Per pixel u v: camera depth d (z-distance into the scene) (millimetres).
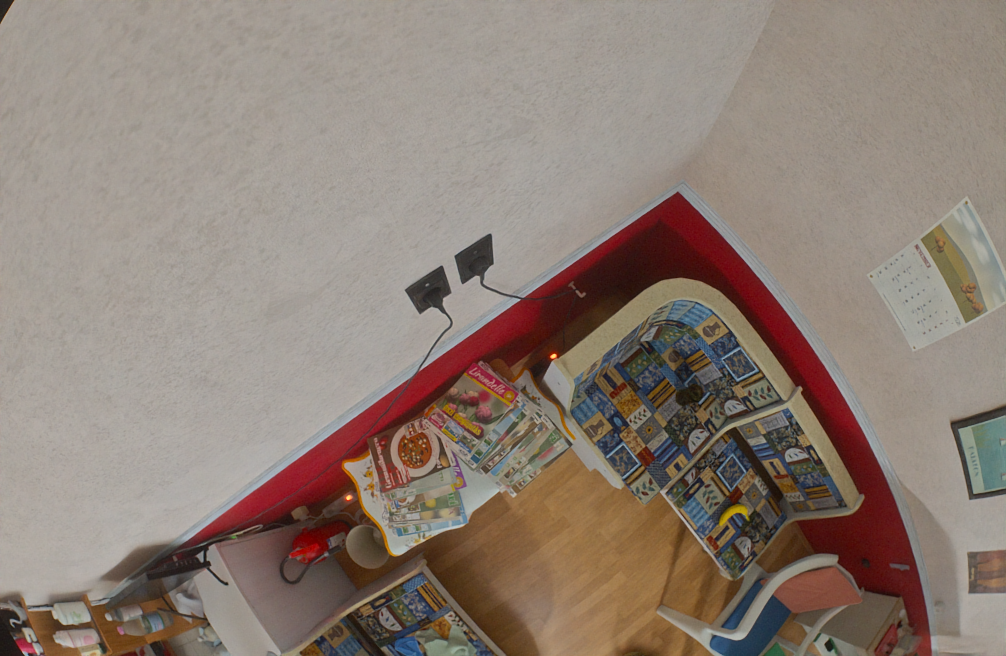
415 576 1137
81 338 178
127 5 58
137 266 207
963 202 309
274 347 463
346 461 1165
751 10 463
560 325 1817
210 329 340
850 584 736
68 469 205
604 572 1518
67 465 201
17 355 94
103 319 197
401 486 1086
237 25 140
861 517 989
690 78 591
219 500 702
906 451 694
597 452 1339
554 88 420
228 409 478
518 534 1592
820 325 929
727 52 572
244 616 726
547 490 1674
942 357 498
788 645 1007
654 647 1335
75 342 172
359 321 579
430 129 360
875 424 822
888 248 582
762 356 1092
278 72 197
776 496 1375
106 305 194
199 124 177
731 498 1241
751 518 1203
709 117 828
